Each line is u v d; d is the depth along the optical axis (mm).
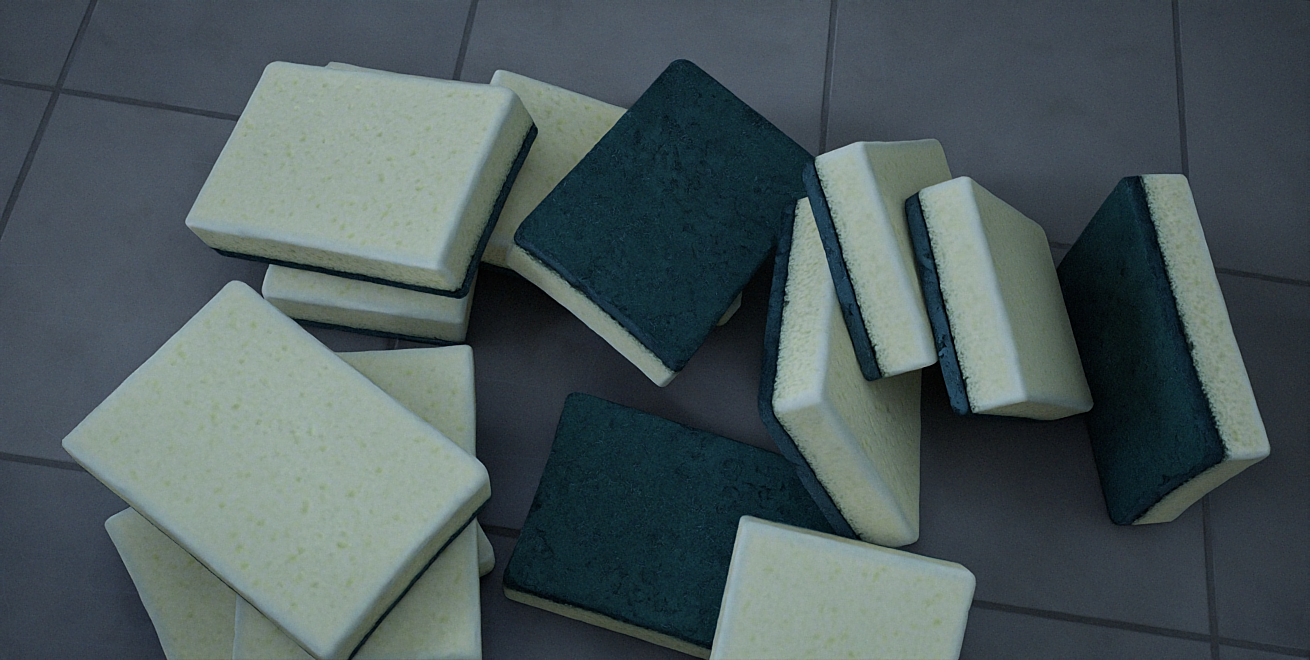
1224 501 623
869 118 704
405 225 550
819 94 708
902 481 537
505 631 569
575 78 700
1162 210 577
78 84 673
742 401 625
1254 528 618
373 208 559
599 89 698
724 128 613
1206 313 556
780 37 723
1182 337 550
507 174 576
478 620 509
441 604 510
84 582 563
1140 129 715
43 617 555
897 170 548
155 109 670
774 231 598
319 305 599
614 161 585
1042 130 710
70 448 494
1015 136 706
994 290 510
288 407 507
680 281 572
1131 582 602
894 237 516
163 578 536
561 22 715
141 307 621
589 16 718
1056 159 702
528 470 601
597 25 716
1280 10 761
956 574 508
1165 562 607
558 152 614
